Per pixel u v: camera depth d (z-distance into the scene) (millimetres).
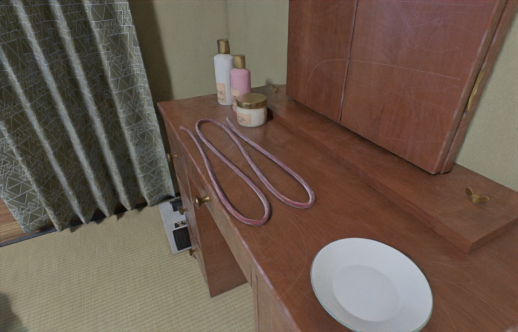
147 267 1079
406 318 255
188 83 1230
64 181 1073
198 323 899
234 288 1002
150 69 1136
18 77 866
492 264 323
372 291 286
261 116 634
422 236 360
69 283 1023
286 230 370
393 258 306
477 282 304
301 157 527
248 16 1009
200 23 1138
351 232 366
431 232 365
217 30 1180
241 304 952
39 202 1158
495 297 289
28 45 906
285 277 310
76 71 975
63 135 1076
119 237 1209
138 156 1151
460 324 266
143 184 1220
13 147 944
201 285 1013
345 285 292
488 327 264
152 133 1181
